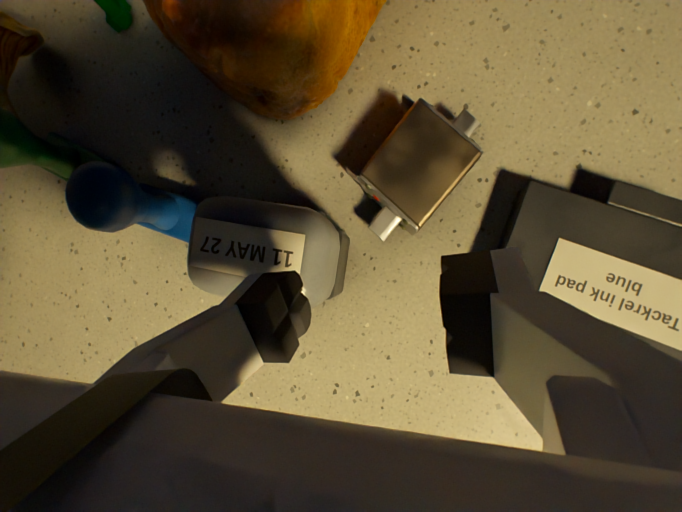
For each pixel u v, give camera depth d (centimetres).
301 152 20.1
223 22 12.7
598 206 15.3
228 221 11.5
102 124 23.3
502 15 17.7
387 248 19.0
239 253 11.3
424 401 18.5
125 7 22.3
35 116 24.6
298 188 20.1
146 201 17.1
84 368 23.5
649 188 16.2
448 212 18.3
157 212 18.3
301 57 14.6
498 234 17.7
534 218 15.9
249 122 20.9
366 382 19.2
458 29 18.2
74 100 23.9
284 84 15.8
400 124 15.9
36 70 24.6
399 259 18.8
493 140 17.8
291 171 20.3
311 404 19.9
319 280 11.3
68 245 23.9
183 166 21.9
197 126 21.7
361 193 19.3
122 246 22.9
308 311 8.7
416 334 18.6
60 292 24.0
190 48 14.5
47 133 24.4
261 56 13.9
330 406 19.6
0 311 25.2
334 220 19.6
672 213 14.7
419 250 18.6
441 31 18.4
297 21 13.0
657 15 16.2
